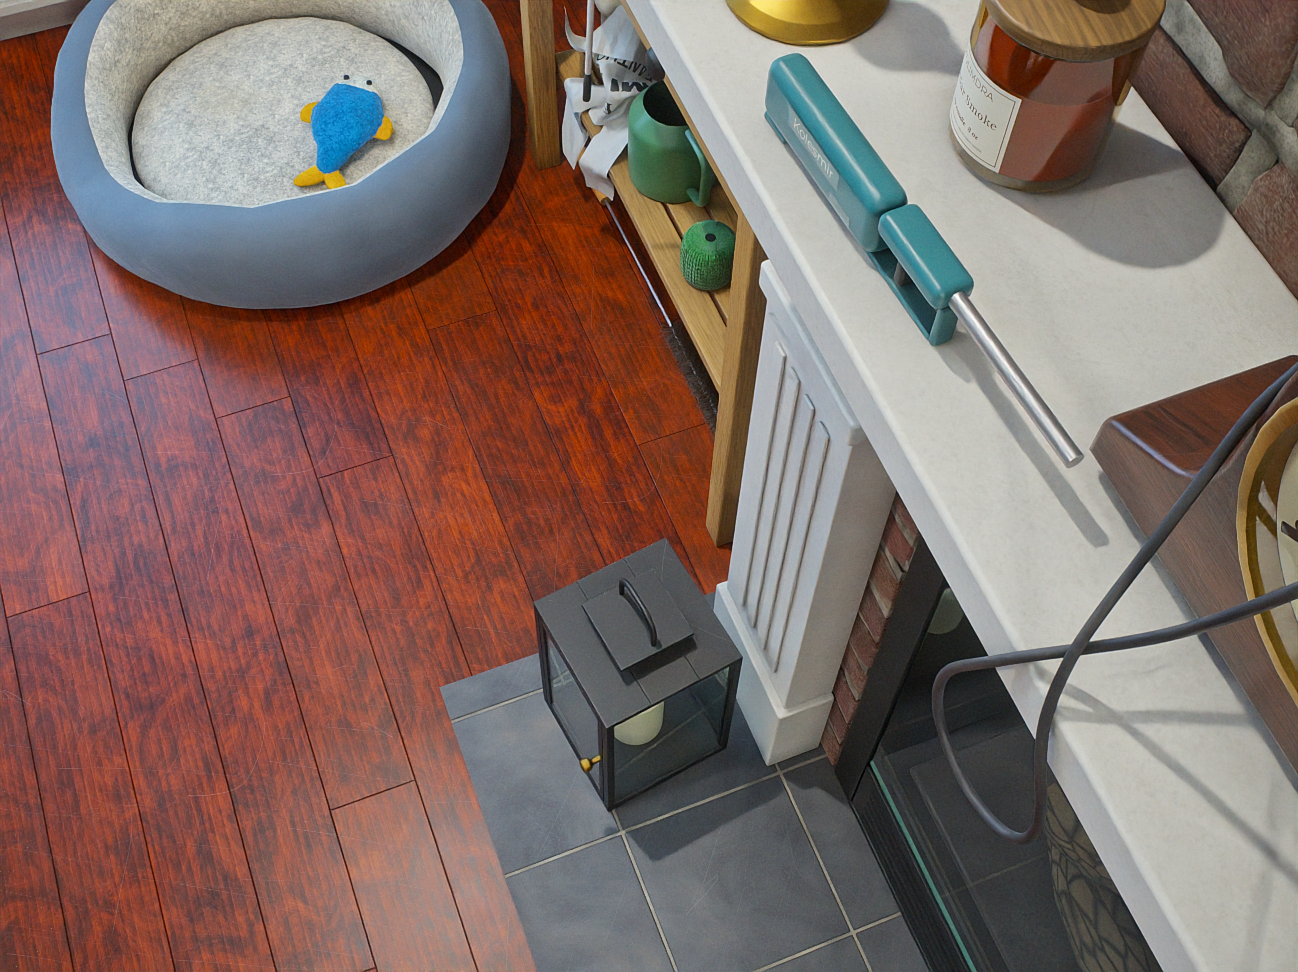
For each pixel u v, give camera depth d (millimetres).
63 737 1832
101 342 2140
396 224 2072
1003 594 633
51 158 2319
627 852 1770
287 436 2063
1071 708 607
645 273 2220
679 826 1787
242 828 1777
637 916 1731
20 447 2047
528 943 1713
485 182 2187
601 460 2051
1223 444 541
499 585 1949
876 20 809
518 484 2029
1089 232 737
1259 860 576
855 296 714
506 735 1843
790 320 1225
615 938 1718
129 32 2250
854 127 715
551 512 2007
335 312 2174
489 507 2009
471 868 1757
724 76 789
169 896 1734
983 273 723
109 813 1784
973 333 659
